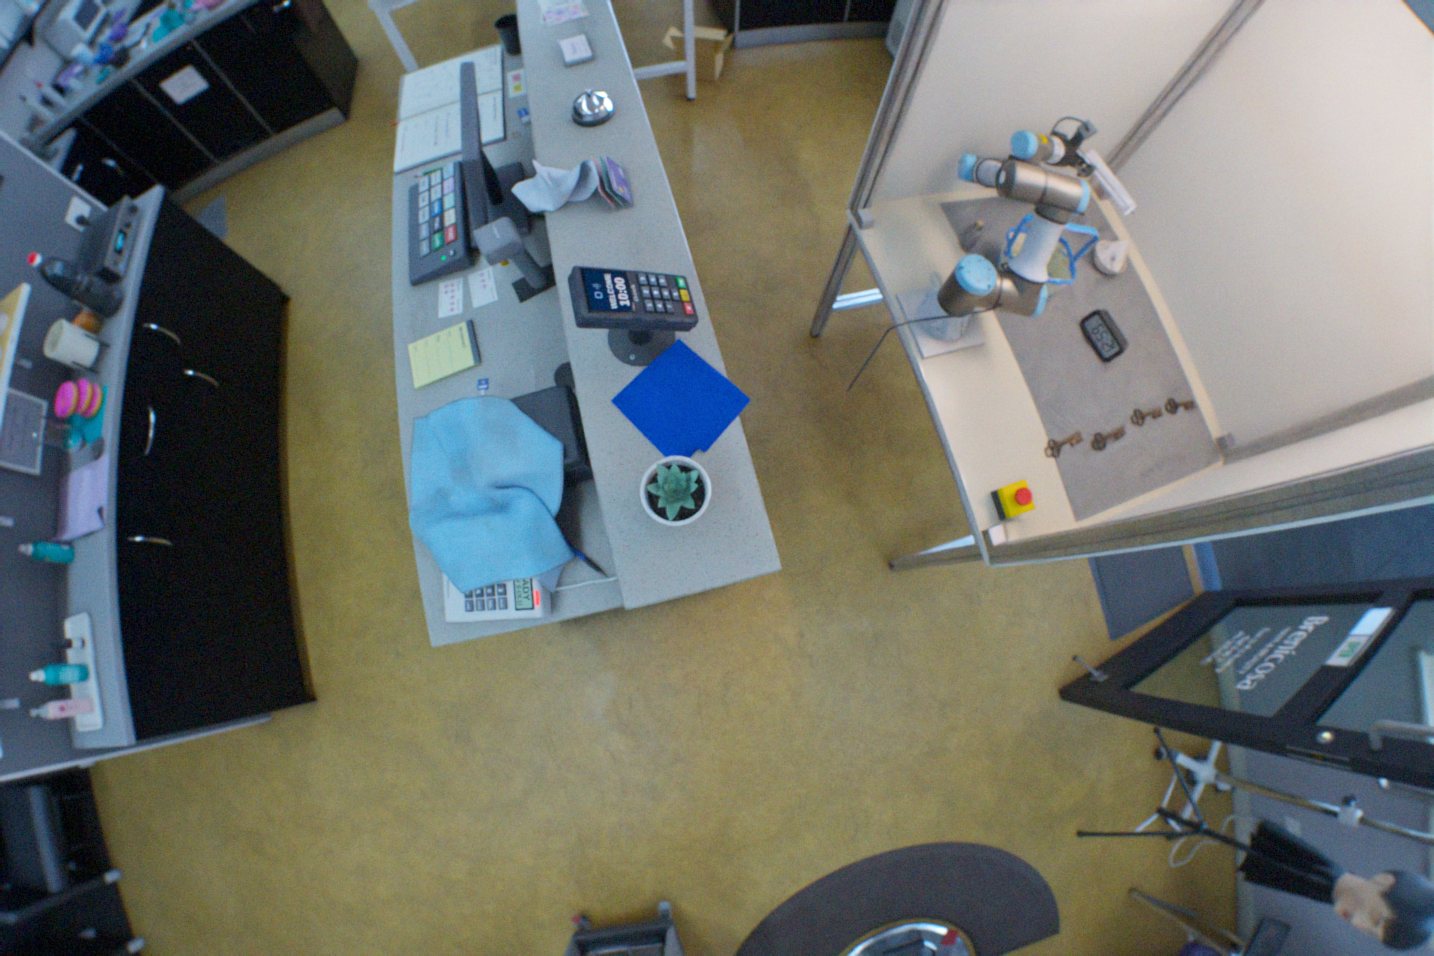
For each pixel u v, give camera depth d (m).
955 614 1.731
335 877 1.521
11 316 0.750
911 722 1.658
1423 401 0.542
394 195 1.113
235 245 2.118
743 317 1.962
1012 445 1.132
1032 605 1.731
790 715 1.672
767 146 2.145
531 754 1.646
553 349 1.015
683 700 1.686
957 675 1.687
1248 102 0.734
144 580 1.049
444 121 1.147
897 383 1.905
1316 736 0.672
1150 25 0.720
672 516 0.671
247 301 1.699
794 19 2.168
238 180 2.224
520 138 1.139
